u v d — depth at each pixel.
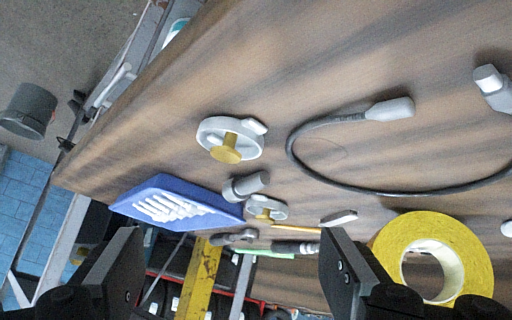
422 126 0.259
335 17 0.186
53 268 0.799
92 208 1.792
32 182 4.110
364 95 0.242
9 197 3.945
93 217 1.683
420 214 0.408
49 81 2.267
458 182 0.327
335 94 0.248
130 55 0.860
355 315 0.095
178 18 1.278
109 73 1.739
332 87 0.242
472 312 0.078
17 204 3.979
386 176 0.352
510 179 0.299
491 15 0.161
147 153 0.449
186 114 0.327
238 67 0.245
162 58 0.295
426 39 0.185
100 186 0.686
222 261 2.624
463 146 0.270
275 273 0.987
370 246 0.409
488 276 0.377
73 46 1.838
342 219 0.487
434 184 0.343
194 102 0.304
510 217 0.374
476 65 0.192
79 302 0.080
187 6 1.214
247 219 0.655
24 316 0.082
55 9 1.590
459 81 0.207
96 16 1.578
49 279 0.790
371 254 0.114
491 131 0.244
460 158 0.287
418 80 0.215
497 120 0.231
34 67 2.138
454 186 0.337
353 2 0.175
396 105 0.228
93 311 0.077
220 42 0.226
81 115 2.198
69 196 4.323
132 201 0.730
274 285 0.970
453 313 0.081
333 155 0.336
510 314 0.077
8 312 0.083
